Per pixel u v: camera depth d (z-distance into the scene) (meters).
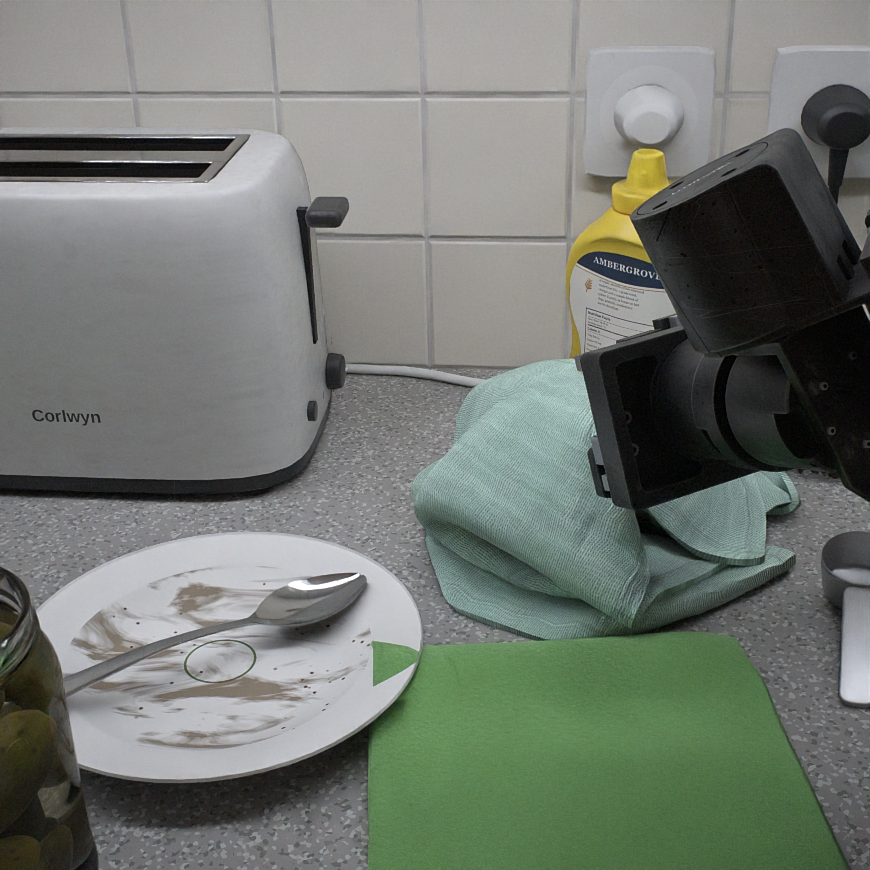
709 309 0.471
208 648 0.637
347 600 0.654
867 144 0.834
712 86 0.828
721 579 0.667
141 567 0.686
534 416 0.670
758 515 0.714
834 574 0.682
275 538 0.706
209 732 0.581
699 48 0.822
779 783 0.540
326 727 0.567
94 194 0.705
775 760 0.553
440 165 0.881
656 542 0.687
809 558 0.710
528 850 0.508
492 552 0.686
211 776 0.537
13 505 0.783
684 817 0.522
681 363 0.549
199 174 0.757
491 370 0.947
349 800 0.549
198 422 0.755
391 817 0.523
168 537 0.746
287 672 0.619
